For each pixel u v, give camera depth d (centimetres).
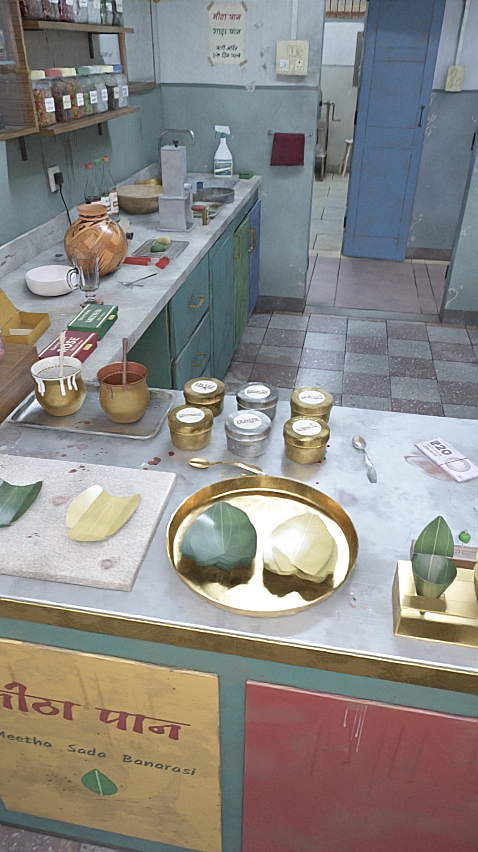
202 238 237.3
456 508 100.1
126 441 115.8
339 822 101.1
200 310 234.6
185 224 243.4
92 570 84.8
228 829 111.6
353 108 788.4
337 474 107.7
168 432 118.7
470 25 407.8
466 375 322.9
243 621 80.0
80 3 205.3
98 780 108.6
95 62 253.2
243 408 119.8
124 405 116.5
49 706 97.5
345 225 489.6
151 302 178.1
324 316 390.9
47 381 116.5
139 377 122.6
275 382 313.7
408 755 86.9
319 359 337.2
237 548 88.0
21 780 114.3
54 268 189.1
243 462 110.4
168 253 214.4
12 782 115.5
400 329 374.3
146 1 296.3
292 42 311.7
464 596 76.7
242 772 99.5
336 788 95.4
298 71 318.2
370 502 101.2
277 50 314.8
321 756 91.2
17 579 85.8
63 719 99.0
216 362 275.2
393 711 81.9
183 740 95.8
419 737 84.0
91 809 115.7
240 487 102.9
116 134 283.1
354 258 498.4
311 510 99.1
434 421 123.3
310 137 338.3
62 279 177.7
